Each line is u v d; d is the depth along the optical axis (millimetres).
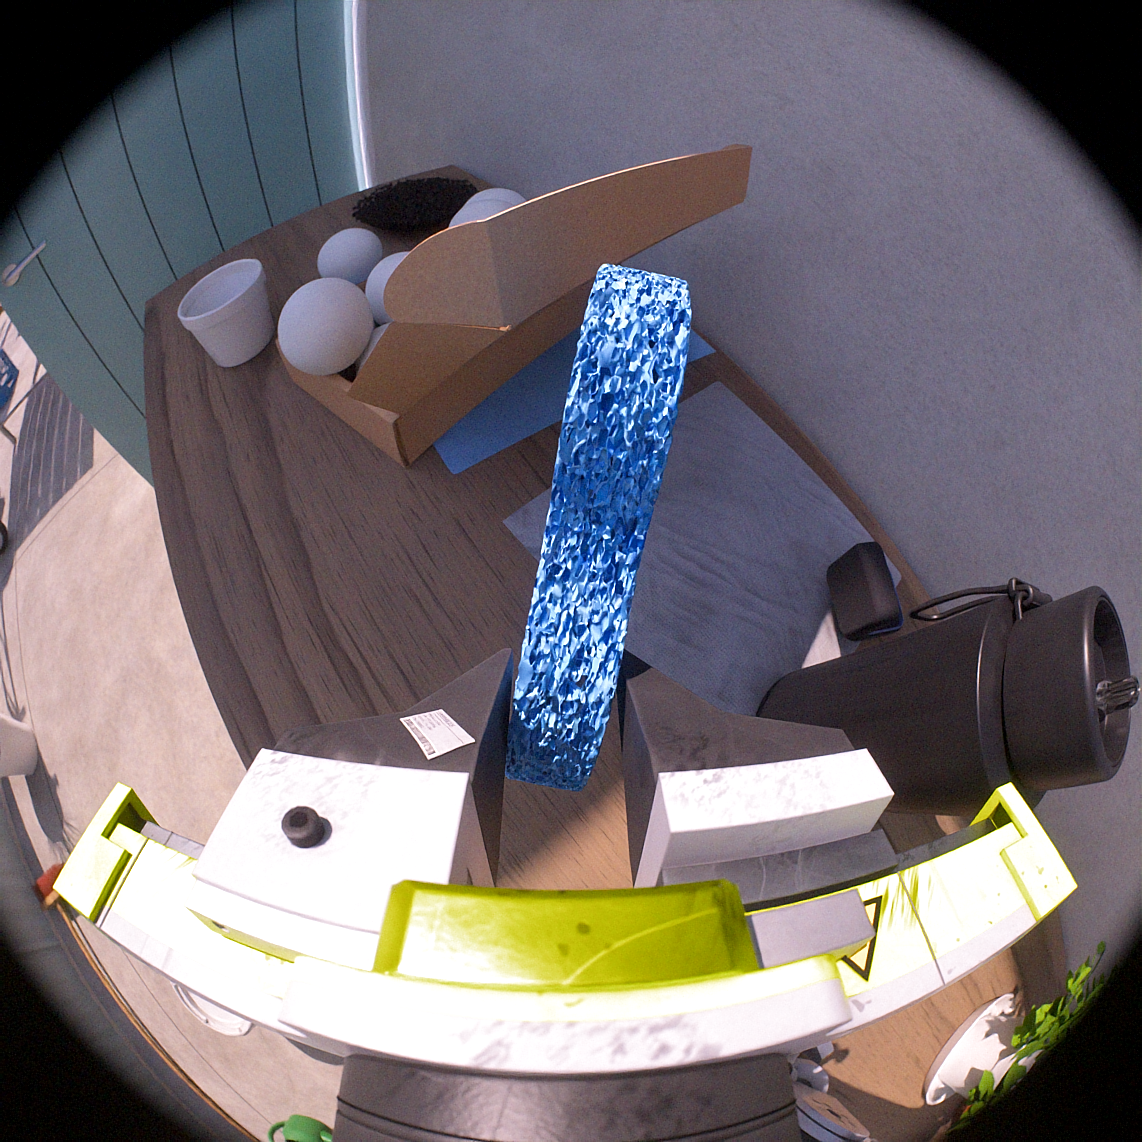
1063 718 82
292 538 293
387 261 273
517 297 149
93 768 807
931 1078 149
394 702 268
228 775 914
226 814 51
